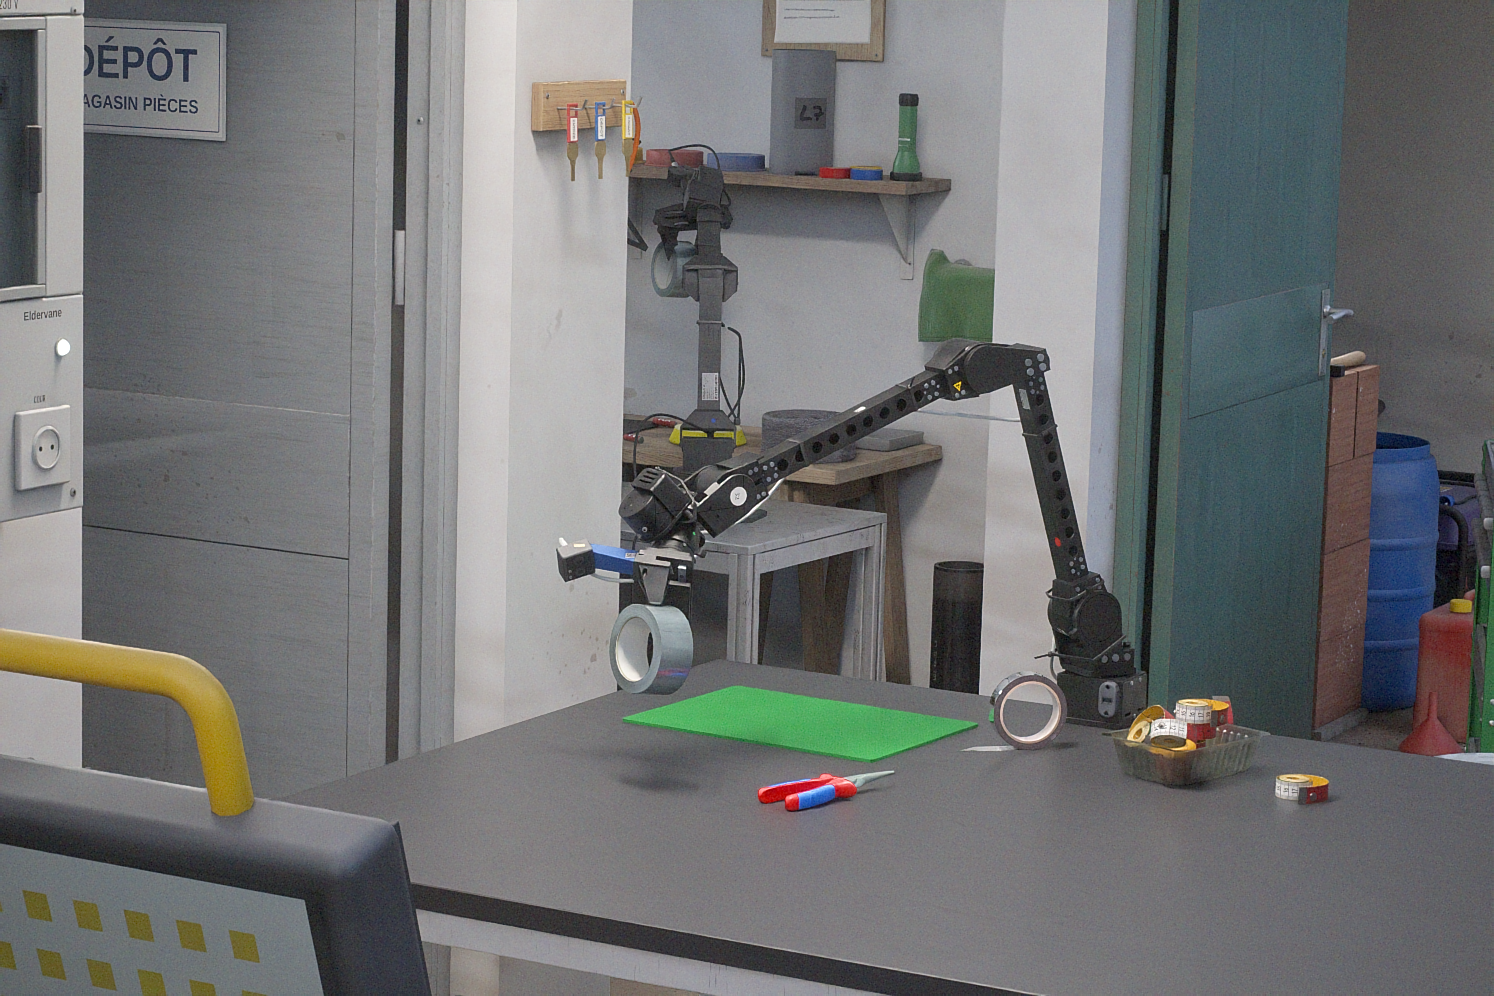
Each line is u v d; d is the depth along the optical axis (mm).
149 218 5101
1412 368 9486
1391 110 9431
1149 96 6567
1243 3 6802
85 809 1175
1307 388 7352
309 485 5020
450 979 5108
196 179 5053
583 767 4612
